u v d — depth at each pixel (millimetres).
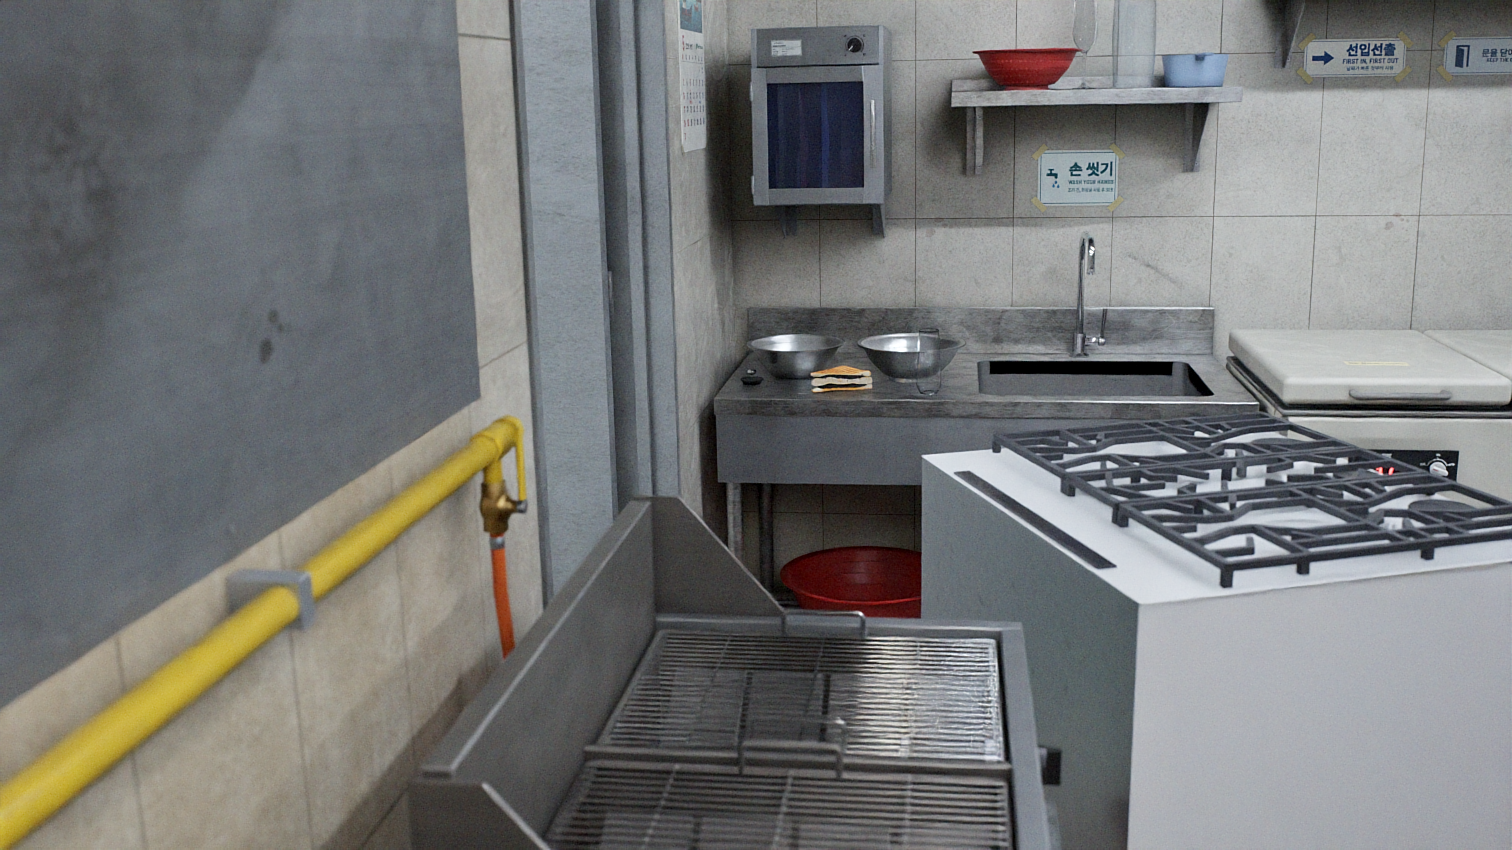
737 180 3699
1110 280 3622
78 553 935
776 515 3890
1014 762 1424
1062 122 3552
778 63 3197
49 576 904
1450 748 1868
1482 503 2906
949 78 3566
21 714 881
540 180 2837
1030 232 3624
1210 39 3458
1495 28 3360
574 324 2891
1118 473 2163
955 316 3677
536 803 1315
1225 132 3502
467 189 1686
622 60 2787
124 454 987
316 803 1300
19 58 868
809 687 1635
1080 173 3571
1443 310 3522
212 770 1114
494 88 1788
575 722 1451
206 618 1104
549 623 1391
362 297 1388
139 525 1007
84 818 946
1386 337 3338
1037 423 3128
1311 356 3125
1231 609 1737
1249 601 1741
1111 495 2039
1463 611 1824
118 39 973
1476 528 1874
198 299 1084
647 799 1483
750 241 3730
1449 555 1842
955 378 3375
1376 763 1843
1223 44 3456
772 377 3437
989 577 2159
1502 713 1877
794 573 3637
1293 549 1795
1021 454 2309
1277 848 1833
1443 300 3517
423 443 1560
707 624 1837
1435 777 1872
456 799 1070
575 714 1451
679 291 3013
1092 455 2264
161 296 1032
